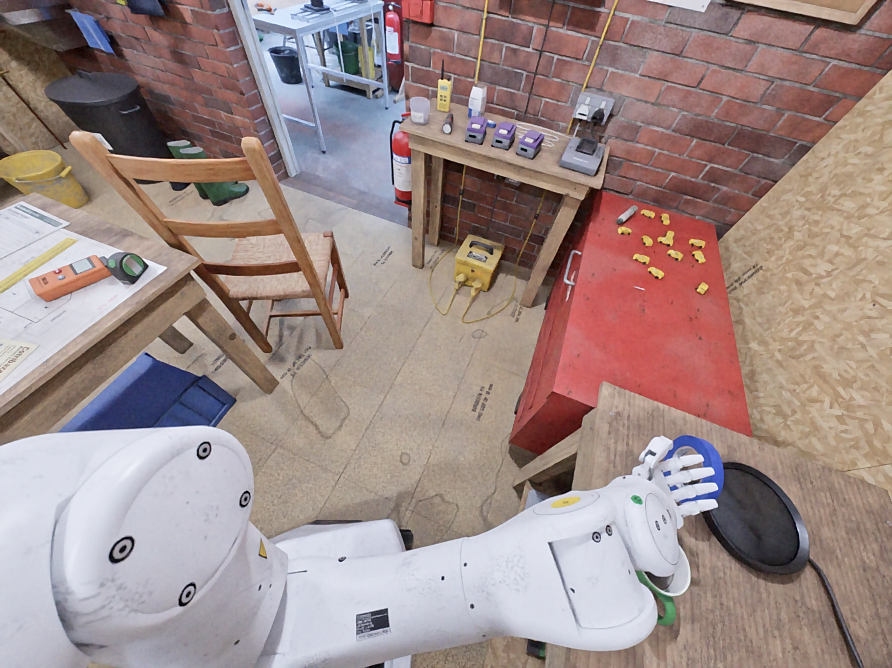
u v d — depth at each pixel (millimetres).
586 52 1230
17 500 116
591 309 1096
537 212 1800
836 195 1013
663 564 276
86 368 736
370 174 2630
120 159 739
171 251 882
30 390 645
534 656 901
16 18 1772
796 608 507
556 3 1158
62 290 756
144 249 877
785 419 902
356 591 294
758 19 1013
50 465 131
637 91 1257
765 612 500
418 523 1246
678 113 1262
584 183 1235
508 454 1431
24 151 1950
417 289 1948
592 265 1230
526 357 1739
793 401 899
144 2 1665
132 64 2100
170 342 1474
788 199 1210
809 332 929
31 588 107
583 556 255
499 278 2070
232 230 945
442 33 1351
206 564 164
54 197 1956
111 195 2176
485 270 1822
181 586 150
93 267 781
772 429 928
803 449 825
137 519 133
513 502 1321
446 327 1804
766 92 1130
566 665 450
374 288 1919
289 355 1610
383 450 1390
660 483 412
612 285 1176
